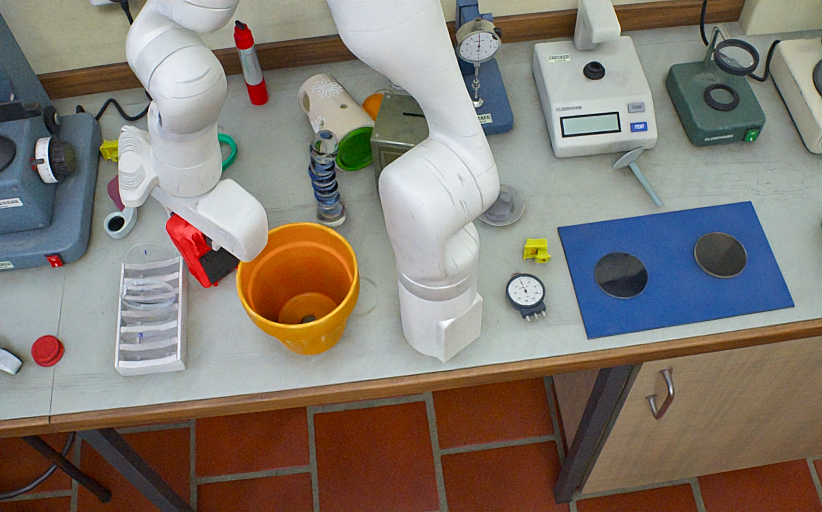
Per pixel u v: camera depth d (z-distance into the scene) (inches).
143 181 34.64
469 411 72.61
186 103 29.29
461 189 31.04
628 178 46.42
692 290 42.24
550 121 47.00
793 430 58.71
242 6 48.24
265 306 40.64
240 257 37.83
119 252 45.20
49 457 61.75
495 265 43.75
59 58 49.63
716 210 44.82
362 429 72.13
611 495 67.99
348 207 46.15
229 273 44.18
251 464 70.78
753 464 64.96
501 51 52.13
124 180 34.49
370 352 41.37
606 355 40.70
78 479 65.29
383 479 69.63
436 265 33.19
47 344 41.78
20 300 43.80
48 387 40.96
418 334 39.60
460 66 49.03
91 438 45.55
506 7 50.69
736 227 44.18
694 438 56.89
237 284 37.80
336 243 39.51
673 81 48.32
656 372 45.75
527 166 47.15
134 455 50.50
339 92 47.02
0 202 41.69
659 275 42.81
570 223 44.96
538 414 72.18
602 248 43.84
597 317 41.67
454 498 68.51
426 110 31.29
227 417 73.19
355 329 42.09
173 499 57.51
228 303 43.20
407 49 27.33
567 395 65.61
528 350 41.05
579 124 46.30
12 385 41.09
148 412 40.09
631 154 45.10
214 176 35.41
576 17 51.24
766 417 55.24
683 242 43.82
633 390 47.58
